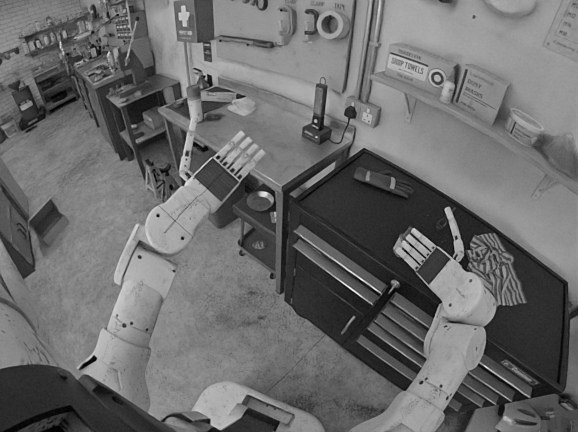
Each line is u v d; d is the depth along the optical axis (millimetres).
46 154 2634
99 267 1589
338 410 1085
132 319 343
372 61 867
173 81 1977
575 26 342
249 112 1297
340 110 1130
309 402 1121
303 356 1302
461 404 748
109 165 2403
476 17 523
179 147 2594
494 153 725
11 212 1455
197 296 1522
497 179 759
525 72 507
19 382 52
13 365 59
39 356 77
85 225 1842
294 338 1374
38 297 1338
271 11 997
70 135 2943
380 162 1041
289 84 1244
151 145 2635
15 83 2802
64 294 1398
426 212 856
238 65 1409
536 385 440
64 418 57
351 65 958
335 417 1059
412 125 924
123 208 1991
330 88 1059
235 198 1797
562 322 523
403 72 703
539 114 536
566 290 592
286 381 1202
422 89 695
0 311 80
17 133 3231
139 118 2365
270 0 959
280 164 1004
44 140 2921
